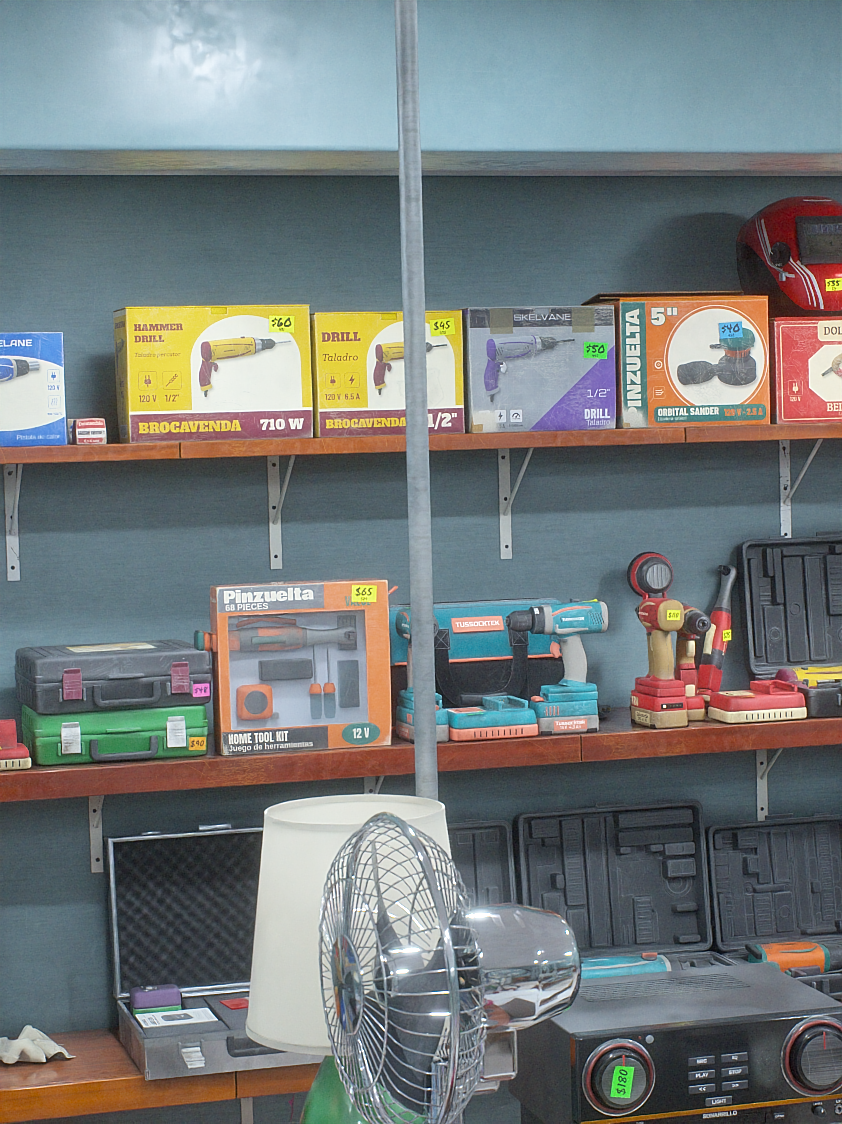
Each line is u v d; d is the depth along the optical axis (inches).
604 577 209.44
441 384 189.17
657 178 209.00
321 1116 86.49
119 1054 190.70
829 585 213.82
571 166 151.00
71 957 198.17
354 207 201.68
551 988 76.73
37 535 195.72
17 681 190.90
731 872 212.75
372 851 78.26
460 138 140.66
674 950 208.98
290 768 186.30
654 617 195.06
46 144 134.07
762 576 212.73
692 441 194.18
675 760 212.12
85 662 183.17
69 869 197.77
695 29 144.37
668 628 194.53
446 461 204.98
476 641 197.92
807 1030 132.85
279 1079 187.30
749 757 214.06
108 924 198.89
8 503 194.84
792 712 198.04
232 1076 186.24
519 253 205.87
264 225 199.64
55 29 133.87
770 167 155.04
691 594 211.77
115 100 134.97
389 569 204.05
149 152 136.83
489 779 207.43
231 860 200.36
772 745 197.46
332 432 186.97
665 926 210.72
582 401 192.51
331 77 138.39
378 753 188.20
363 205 201.89
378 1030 78.43
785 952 207.59
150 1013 191.32
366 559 203.45
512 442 189.99
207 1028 186.17
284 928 84.98
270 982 85.38
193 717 185.97
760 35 145.55
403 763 188.80
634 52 143.37
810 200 200.08
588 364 192.48
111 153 136.82
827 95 146.96
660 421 194.43
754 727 196.94
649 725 196.13
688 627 197.57
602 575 209.38
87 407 196.33
